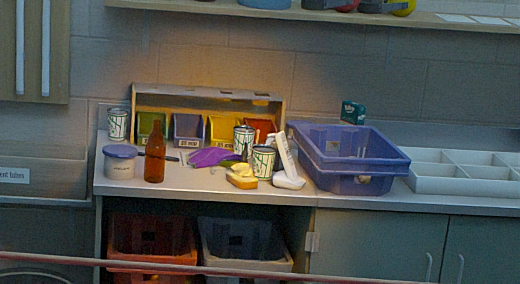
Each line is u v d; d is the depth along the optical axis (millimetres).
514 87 3664
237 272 622
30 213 3700
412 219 3140
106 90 3558
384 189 3140
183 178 3140
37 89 3510
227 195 3054
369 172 3065
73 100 3563
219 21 3502
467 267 3212
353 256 3170
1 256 606
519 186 3200
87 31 3481
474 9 3553
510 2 3554
